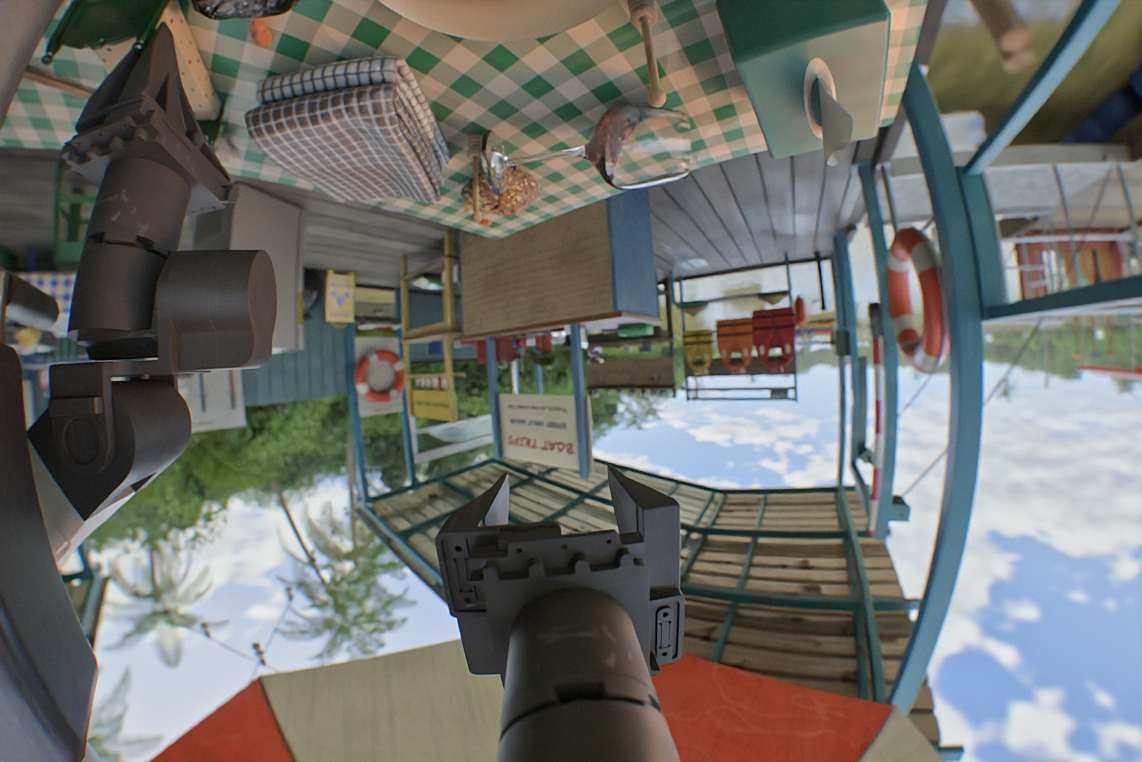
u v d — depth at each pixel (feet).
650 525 0.521
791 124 0.778
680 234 8.753
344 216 5.875
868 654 3.871
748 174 5.515
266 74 0.605
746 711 2.115
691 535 10.804
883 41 0.433
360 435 10.633
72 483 0.228
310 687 2.205
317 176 0.895
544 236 5.534
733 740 1.916
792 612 6.113
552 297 5.488
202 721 1.312
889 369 4.768
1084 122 2.630
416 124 0.850
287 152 0.727
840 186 5.653
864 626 4.895
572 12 0.599
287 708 1.929
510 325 6.093
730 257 11.054
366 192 1.093
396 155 0.858
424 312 13.032
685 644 5.981
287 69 0.619
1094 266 4.949
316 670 2.388
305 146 0.727
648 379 14.783
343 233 6.663
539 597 0.421
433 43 0.684
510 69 0.826
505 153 1.273
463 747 2.074
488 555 0.440
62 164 1.542
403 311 8.671
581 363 5.337
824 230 8.190
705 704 2.285
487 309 6.456
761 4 0.514
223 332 0.434
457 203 1.671
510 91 0.921
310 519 42.050
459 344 8.116
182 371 0.398
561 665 0.293
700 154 1.334
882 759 1.295
